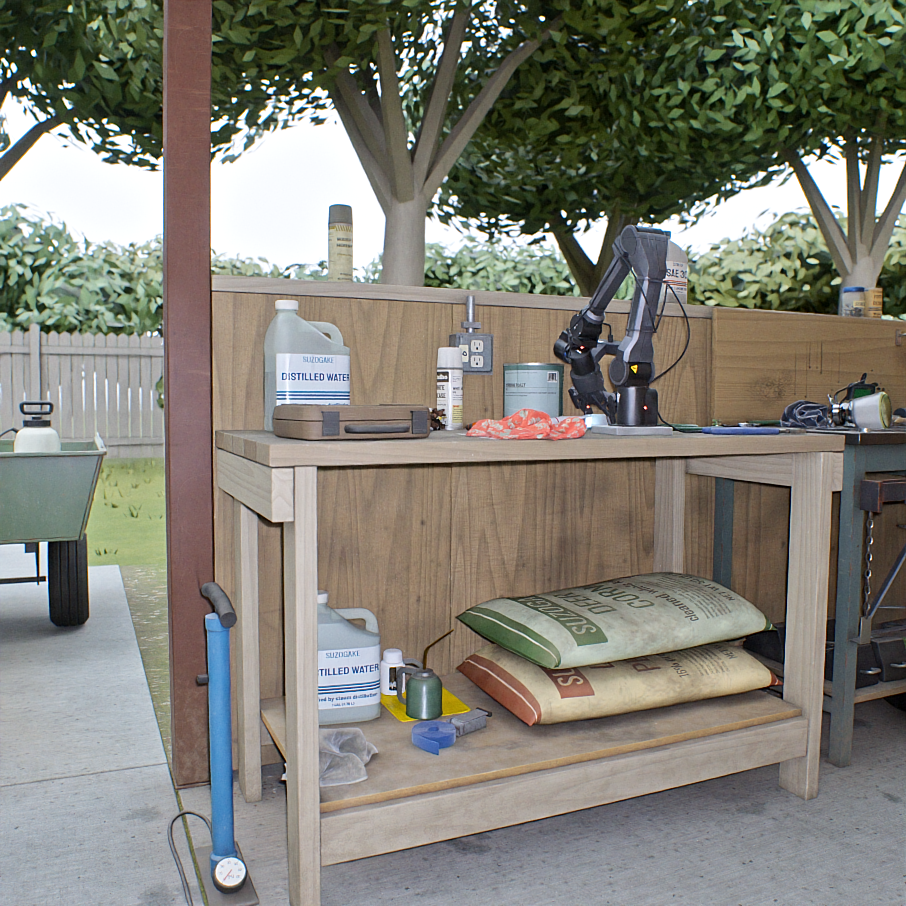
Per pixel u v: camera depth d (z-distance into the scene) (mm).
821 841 1774
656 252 1808
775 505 2716
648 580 2198
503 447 1579
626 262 1824
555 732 1828
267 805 1935
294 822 1486
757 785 2045
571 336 2061
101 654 3052
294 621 1443
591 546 2436
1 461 2828
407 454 1502
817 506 1921
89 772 2084
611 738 1795
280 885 1611
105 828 1811
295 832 1481
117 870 1647
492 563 2308
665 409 2514
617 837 1802
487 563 2302
